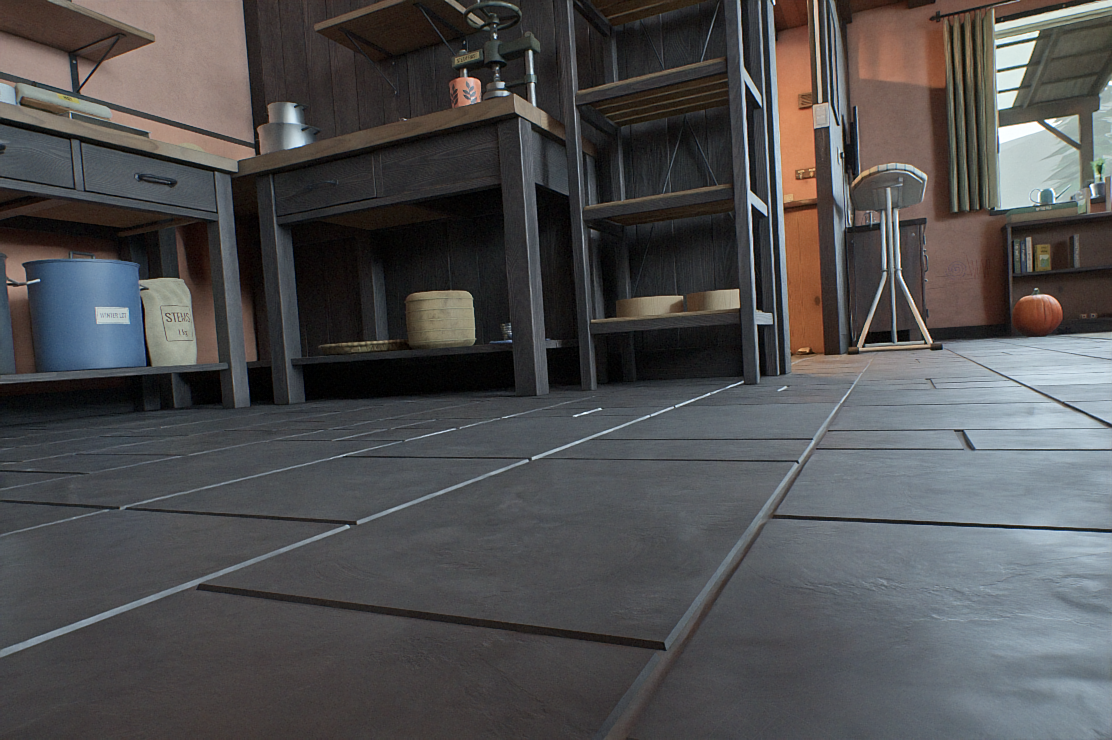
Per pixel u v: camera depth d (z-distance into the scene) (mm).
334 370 2941
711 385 1897
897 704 238
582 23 2370
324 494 688
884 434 836
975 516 461
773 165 2140
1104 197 4900
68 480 898
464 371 2667
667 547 436
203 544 521
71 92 2172
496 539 481
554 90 2430
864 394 1352
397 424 1367
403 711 255
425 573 415
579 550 442
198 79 2810
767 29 2120
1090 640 275
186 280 2728
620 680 268
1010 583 340
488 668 285
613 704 250
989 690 243
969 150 5110
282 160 2215
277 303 2308
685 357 2298
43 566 489
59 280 1908
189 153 2133
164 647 330
